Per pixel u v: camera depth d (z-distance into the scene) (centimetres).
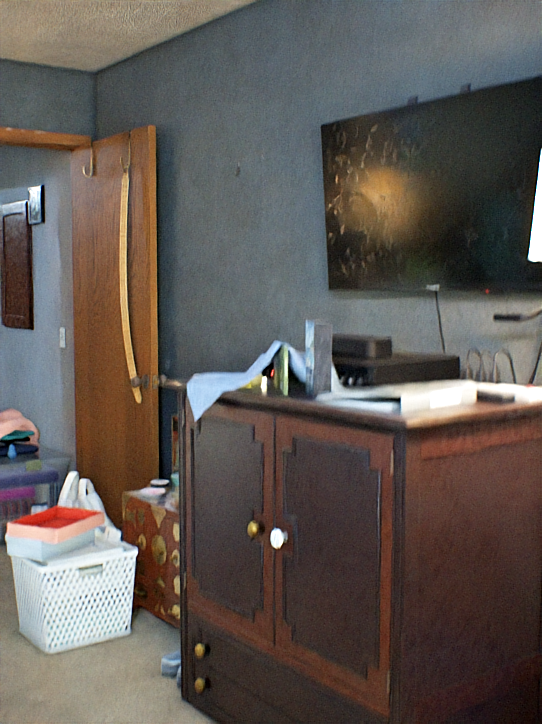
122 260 422.2
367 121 289.6
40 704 276.3
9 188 582.1
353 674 212.9
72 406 517.5
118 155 428.4
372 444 203.6
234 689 255.6
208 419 258.9
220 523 257.0
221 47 376.2
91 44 418.1
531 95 238.0
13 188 576.3
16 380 588.3
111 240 438.4
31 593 320.3
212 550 261.3
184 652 277.6
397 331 300.3
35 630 321.8
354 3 308.9
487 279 257.8
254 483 242.2
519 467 219.8
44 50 428.0
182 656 278.7
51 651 315.2
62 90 463.1
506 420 214.6
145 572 343.8
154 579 338.2
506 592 220.2
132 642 326.0
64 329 520.0
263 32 352.0
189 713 271.0
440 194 268.3
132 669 302.6
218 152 382.0
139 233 415.5
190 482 269.5
